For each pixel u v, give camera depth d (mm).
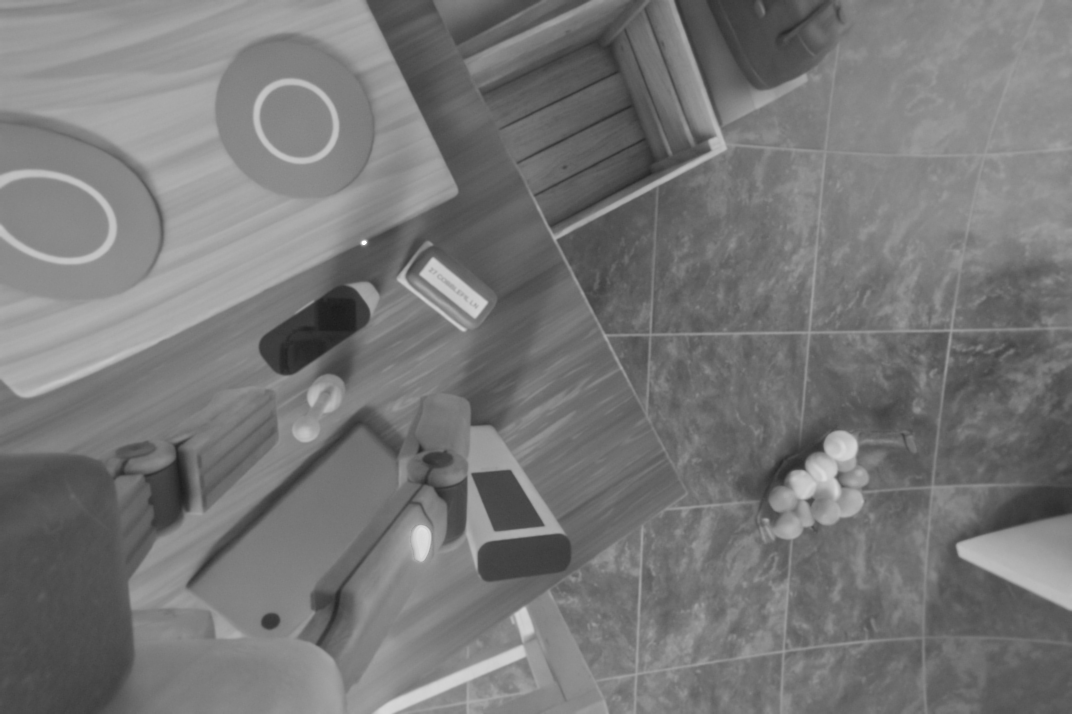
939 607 1564
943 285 1422
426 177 353
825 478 1317
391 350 380
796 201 1293
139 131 314
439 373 390
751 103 1072
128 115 313
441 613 416
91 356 324
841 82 1276
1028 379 1519
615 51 1124
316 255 344
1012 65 1363
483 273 387
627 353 1248
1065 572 1414
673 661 1393
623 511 439
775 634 1455
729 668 1436
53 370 321
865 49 1277
